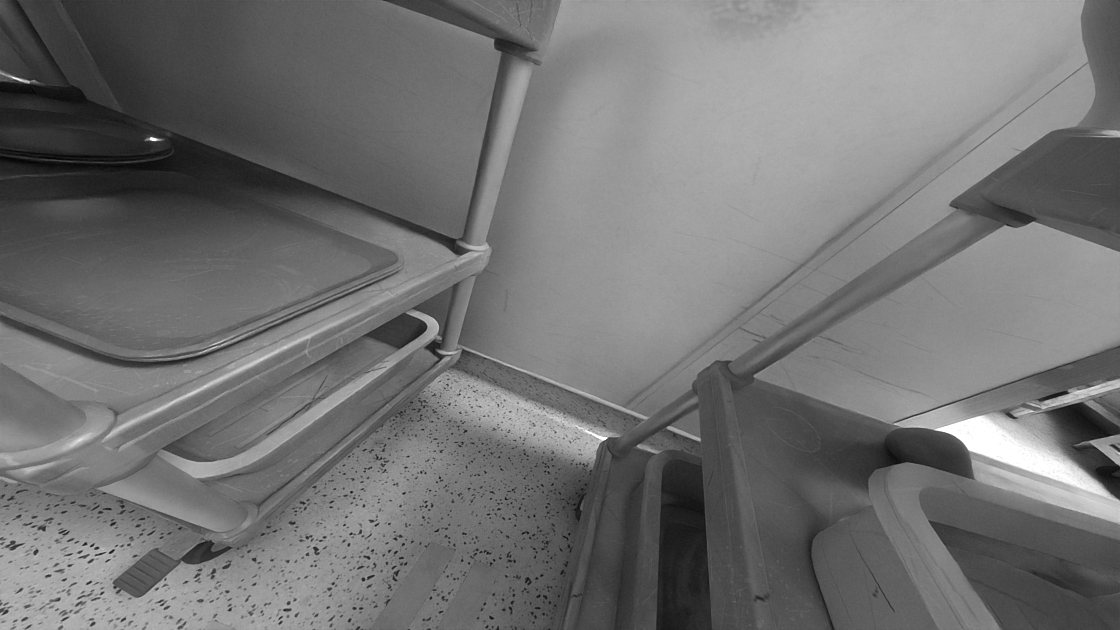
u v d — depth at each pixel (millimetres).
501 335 752
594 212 491
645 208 465
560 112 415
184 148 528
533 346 745
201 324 273
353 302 355
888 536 200
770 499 303
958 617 160
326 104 499
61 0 510
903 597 196
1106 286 374
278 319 286
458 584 558
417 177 538
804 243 436
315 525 567
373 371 507
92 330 238
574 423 891
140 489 244
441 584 552
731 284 505
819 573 251
